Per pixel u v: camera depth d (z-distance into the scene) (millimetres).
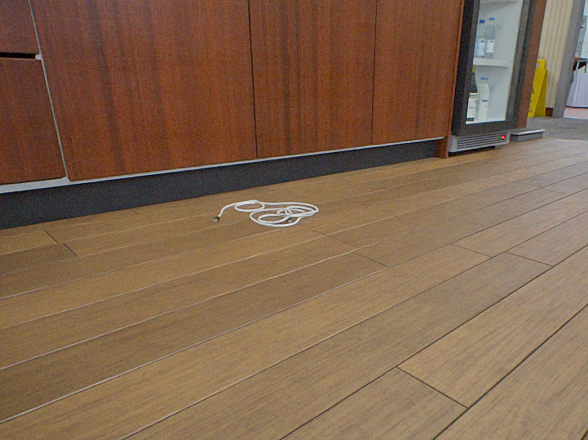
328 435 514
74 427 513
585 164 2244
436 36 1954
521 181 1825
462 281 914
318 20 1506
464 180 1809
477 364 651
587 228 1270
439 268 973
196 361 636
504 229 1239
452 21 2002
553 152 2584
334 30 1563
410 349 681
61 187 1172
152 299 802
